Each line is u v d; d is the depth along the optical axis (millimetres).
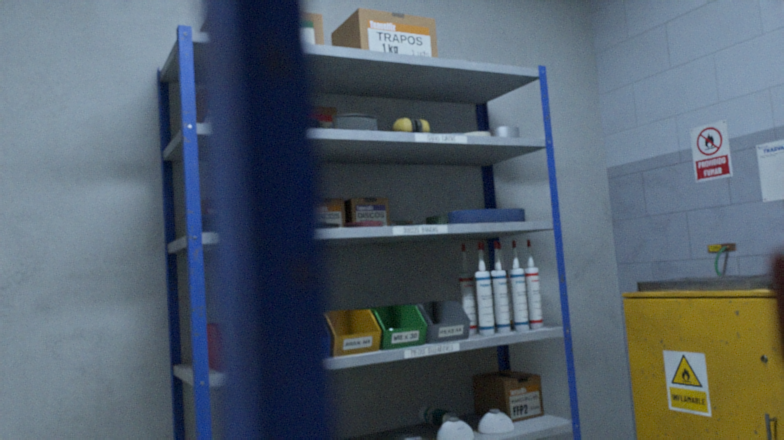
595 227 2958
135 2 2107
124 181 2033
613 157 2994
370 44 2151
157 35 2129
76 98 1993
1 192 1873
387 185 2473
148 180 2067
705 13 2561
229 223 162
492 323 2208
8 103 1905
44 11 1977
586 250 2917
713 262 2559
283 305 189
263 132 192
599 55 3053
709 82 2553
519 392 2345
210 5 173
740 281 2031
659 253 2783
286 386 187
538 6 2940
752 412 1961
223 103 164
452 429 2116
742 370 1986
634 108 2880
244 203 154
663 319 2236
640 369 2329
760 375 1936
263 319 186
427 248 2526
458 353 2541
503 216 2251
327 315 195
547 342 2756
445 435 2111
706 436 2101
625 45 2915
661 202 2767
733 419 2016
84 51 2019
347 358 1894
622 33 2929
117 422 1950
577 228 2906
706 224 2581
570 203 2902
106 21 2059
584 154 2975
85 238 1963
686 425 2166
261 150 191
